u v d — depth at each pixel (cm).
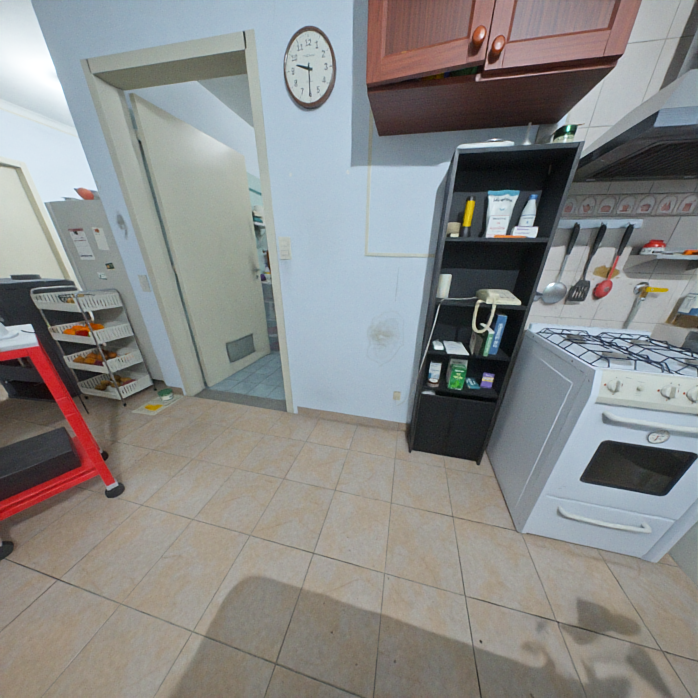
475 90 79.4
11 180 270.1
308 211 129.8
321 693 68.1
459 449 145.0
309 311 153.1
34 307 176.7
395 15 72.0
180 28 110.8
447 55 71.0
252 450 152.9
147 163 155.6
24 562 94.8
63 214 171.4
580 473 90.4
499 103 85.5
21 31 171.1
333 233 131.5
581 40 66.5
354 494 126.3
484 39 65.9
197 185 185.6
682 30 81.5
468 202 103.3
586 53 67.2
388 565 97.1
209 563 96.1
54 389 94.6
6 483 94.8
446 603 86.8
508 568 97.3
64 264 310.7
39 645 74.9
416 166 111.9
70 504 117.0
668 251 96.0
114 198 151.6
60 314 191.2
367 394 168.5
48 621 79.8
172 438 161.0
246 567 95.2
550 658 75.3
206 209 195.5
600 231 104.4
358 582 91.7
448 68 72.3
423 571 95.6
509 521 115.1
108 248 174.4
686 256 93.3
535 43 68.4
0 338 88.8
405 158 111.7
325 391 175.6
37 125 277.2
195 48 111.9
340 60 103.2
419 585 91.4
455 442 143.7
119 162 141.0
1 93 239.5
